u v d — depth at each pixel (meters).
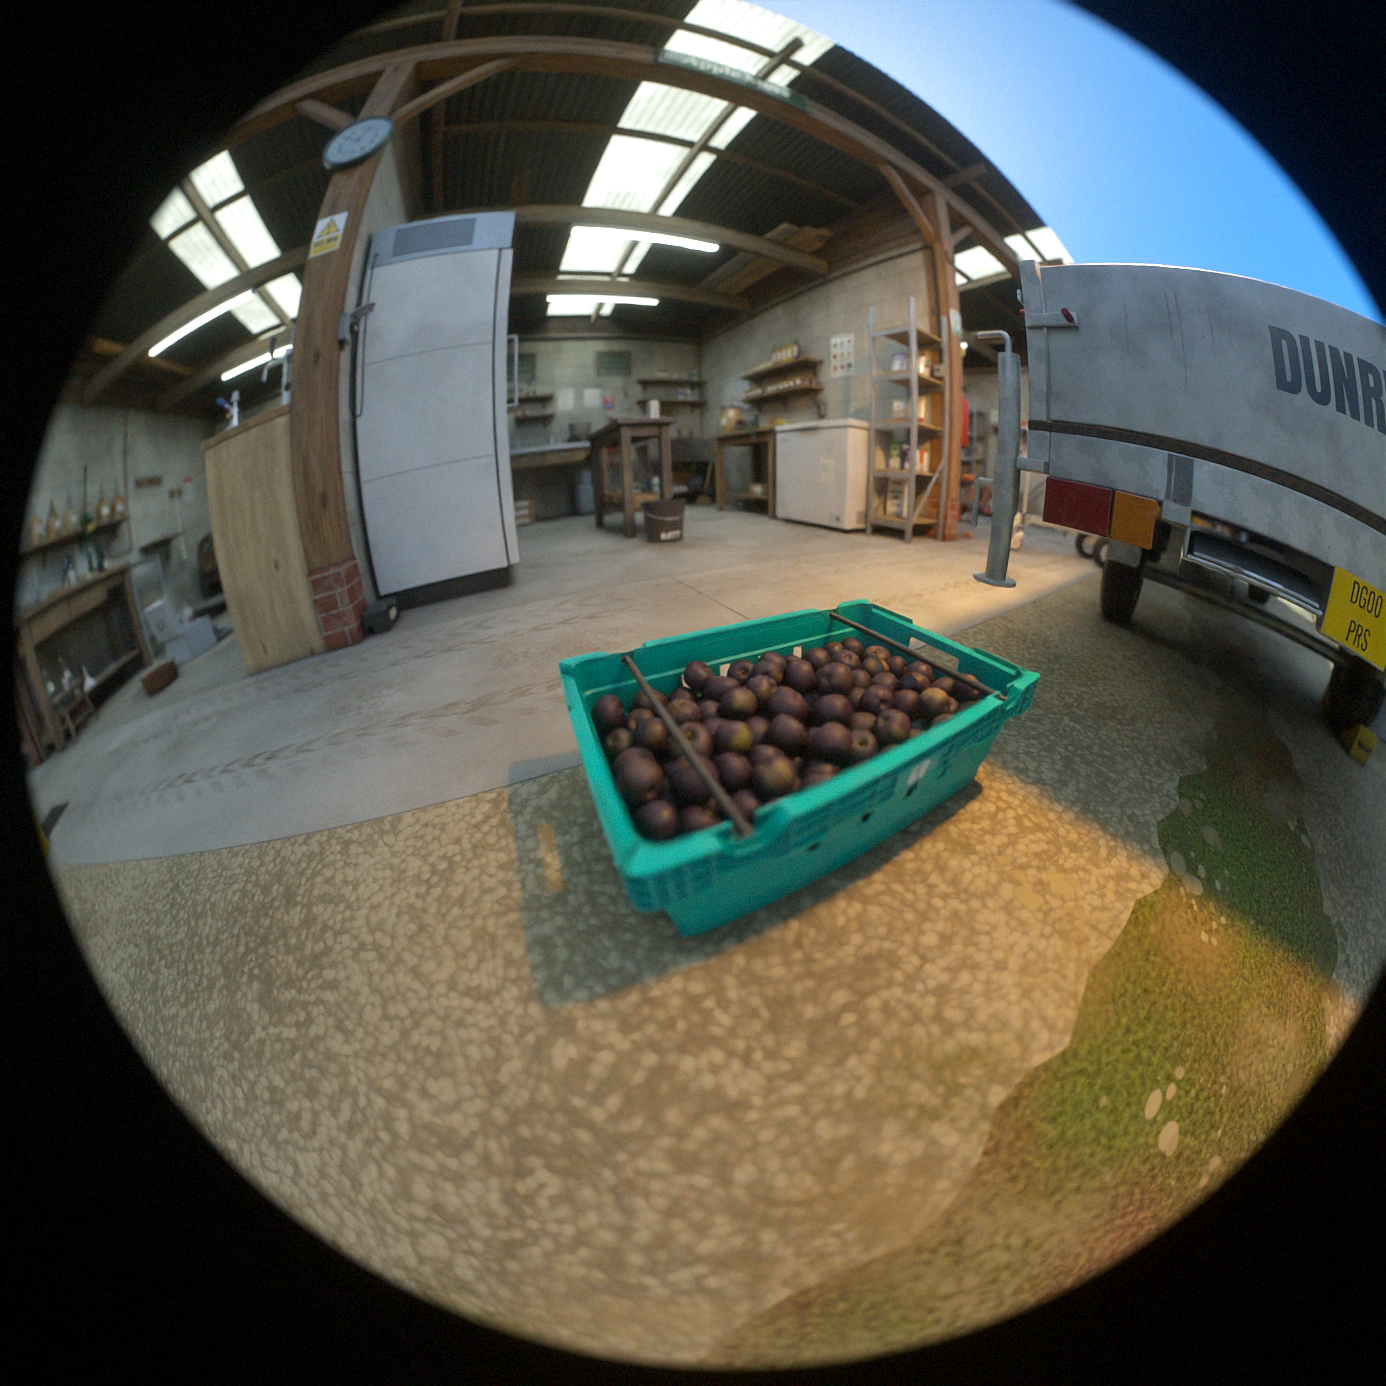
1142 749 0.583
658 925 0.401
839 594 1.530
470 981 0.293
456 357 1.244
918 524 3.003
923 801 0.499
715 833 0.300
